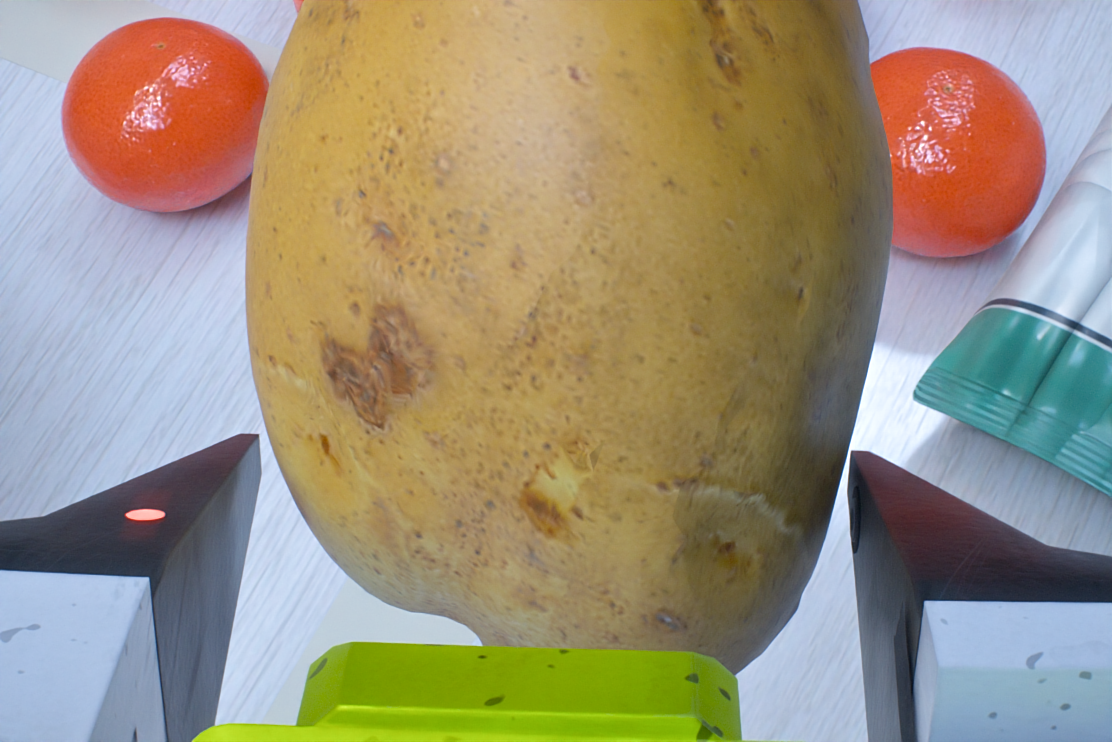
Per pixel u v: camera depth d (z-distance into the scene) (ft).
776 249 0.715
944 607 0.627
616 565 0.731
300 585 1.733
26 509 1.785
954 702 0.604
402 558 0.764
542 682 0.523
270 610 1.723
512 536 0.732
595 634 0.754
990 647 0.607
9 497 1.792
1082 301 1.643
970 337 1.687
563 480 0.715
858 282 0.755
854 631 1.683
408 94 0.706
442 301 0.706
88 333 1.873
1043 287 1.659
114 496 0.732
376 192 0.716
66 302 1.891
